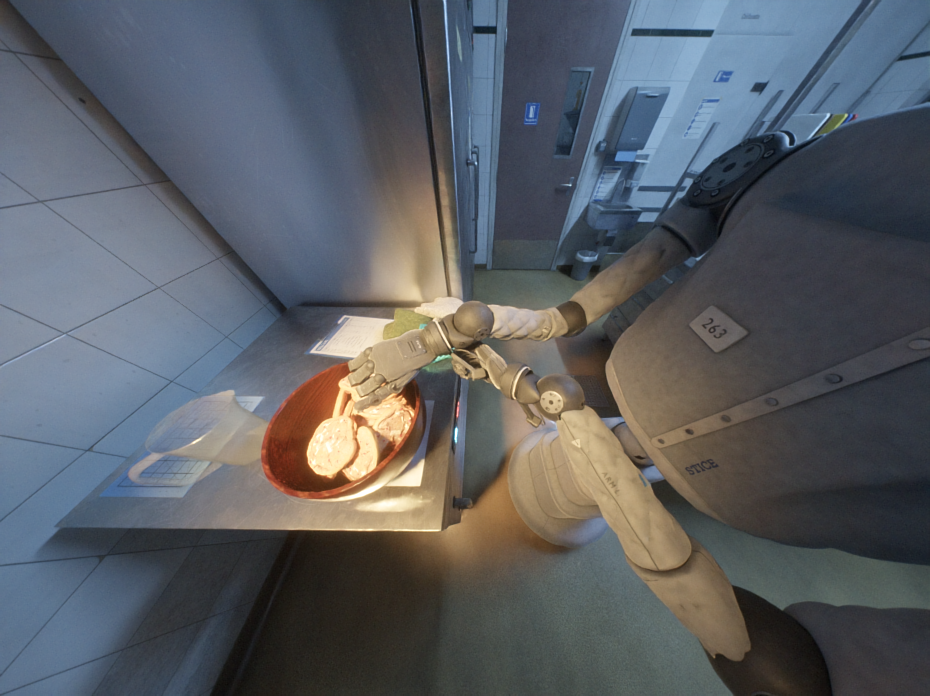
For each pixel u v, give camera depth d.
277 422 0.366
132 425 0.526
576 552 0.992
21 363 0.397
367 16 0.369
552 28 1.514
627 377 0.429
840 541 0.209
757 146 0.277
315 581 0.921
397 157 0.513
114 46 0.394
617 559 0.977
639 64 1.631
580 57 1.608
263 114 0.460
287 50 0.396
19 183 0.394
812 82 1.089
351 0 0.357
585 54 1.597
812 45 1.923
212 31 0.381
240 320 0.762
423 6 0.363
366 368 0.290
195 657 0.650
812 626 0.173
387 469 0.327
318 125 0.472
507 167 2.115
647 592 0.908
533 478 1.031
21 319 0.397
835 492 0.203
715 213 0.317
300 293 0.828
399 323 0.656
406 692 0.741
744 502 0.266
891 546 0.186
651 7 1.449
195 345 0.641
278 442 0.360
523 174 2.157
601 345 1.954
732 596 0.186
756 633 0.174
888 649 0.141
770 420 0.238
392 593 0.899
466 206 0.973
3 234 0.381
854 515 0.200
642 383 0.389
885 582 0.935
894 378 0.170
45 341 0.419
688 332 0.323
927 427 0.159
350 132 0.480
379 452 0.349
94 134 0.470
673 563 0.199
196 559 0.650
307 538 1.017
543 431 1.222
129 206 0.517
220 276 0.701
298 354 0.668
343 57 0.402
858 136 0.208
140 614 0.542
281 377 0.606
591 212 2.281
